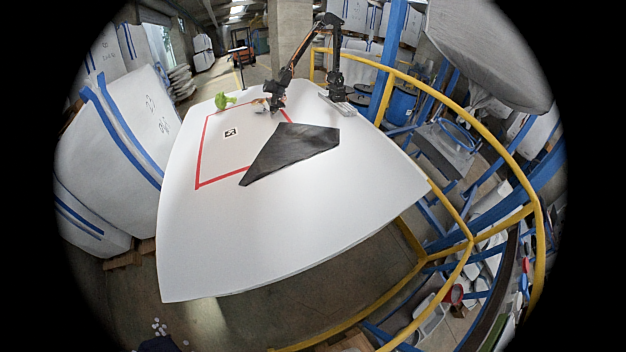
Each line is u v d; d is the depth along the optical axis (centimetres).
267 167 58.3
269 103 69.9
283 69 63.8
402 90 170.0
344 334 69.6
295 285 94.3
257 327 70.7
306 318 78.5
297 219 46.5
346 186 54.6
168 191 49.4
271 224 45.0
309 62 143.2
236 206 48.1
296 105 92.7
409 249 109.4
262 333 68.0
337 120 82.2
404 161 64.4
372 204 50.3
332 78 77.2
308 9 87.6
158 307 56.8
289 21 94.2
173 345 34.9
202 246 38.2
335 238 43.0
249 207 48.2
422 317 34.0
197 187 51.7
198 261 35.0
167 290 26.0
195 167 58.3
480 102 58.6
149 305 53.5
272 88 64.7
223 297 81.7
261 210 47.8
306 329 72.8
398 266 101.0
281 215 47.1
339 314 80.3
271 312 79.8
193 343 47.2
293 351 53.9
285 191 52.6
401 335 31.1
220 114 88.3
